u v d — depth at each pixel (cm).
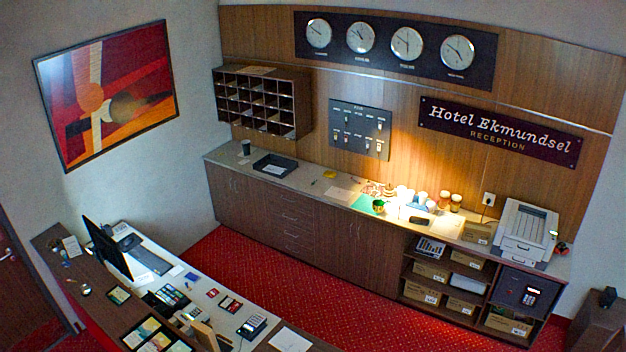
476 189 275.0
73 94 235.1
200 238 402.6
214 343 187.2
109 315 180.0
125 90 274.7
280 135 327.4
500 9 206.7
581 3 174.9
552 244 213.2
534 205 252.3
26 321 243.9
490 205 269.8
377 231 291.5
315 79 310.0
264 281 351.3
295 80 295.3
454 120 257.4
